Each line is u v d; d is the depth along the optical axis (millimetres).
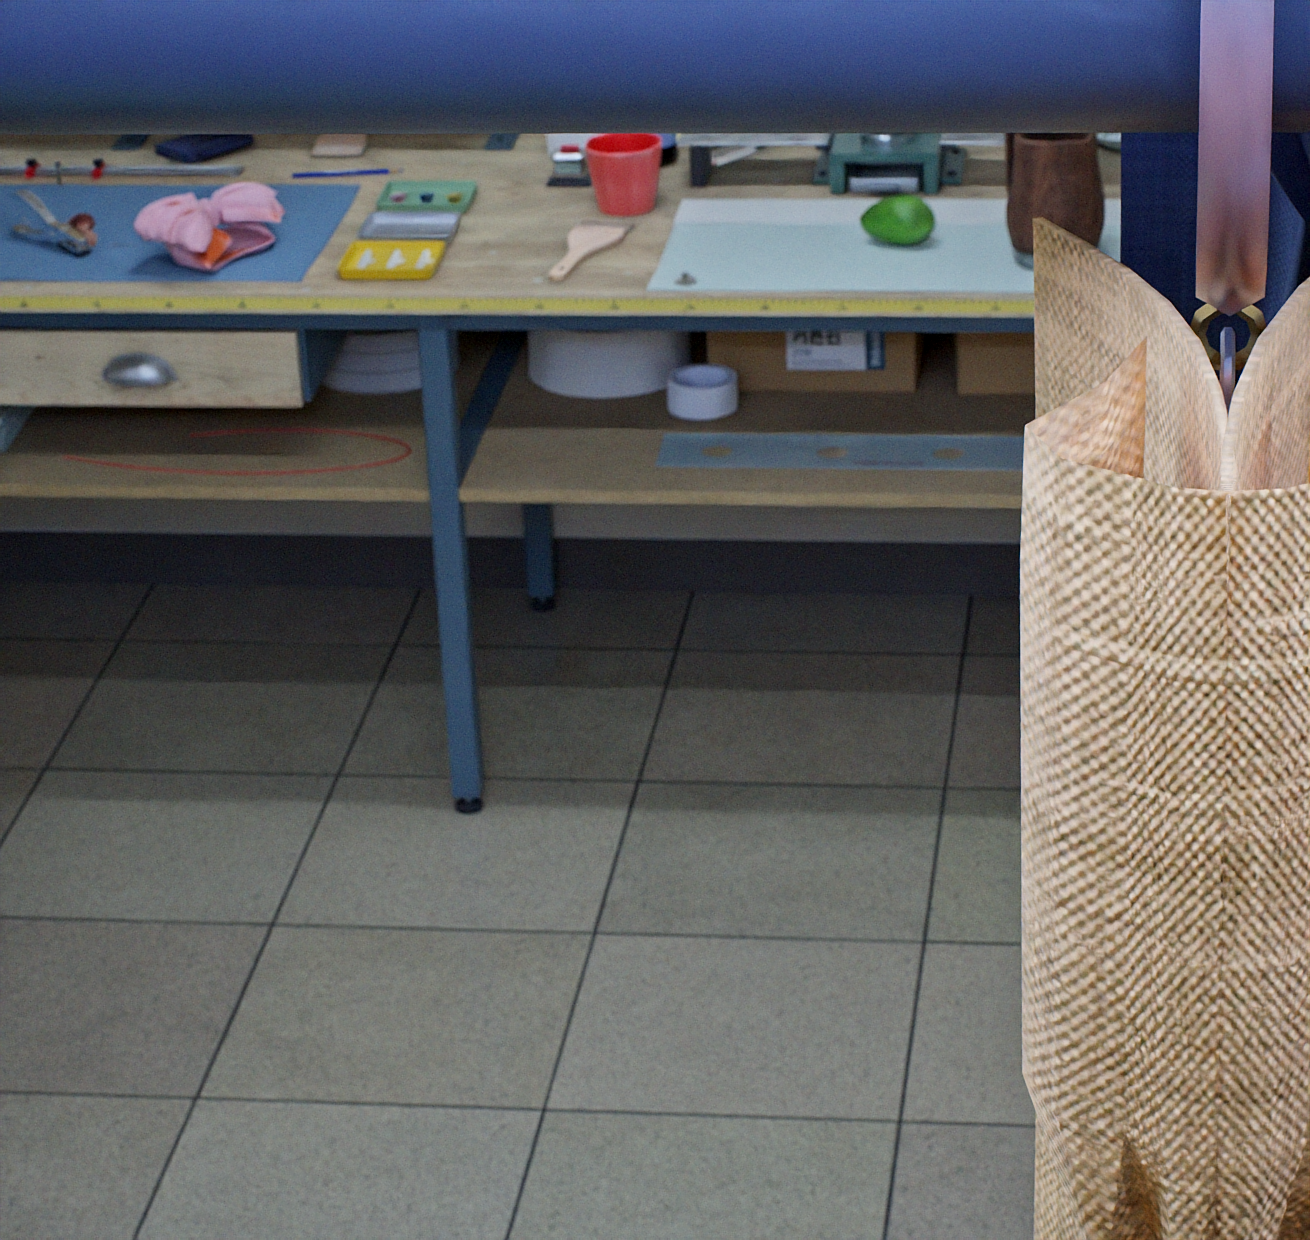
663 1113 4774
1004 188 5414
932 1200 4573
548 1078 4857
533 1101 4809
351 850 5427
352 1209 4610
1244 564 388
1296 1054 414
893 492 5221
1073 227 5054
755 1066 4861
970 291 5046
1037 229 462
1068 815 410
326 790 5596
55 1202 4651
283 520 6207
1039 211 5050
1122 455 423
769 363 5553
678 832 5432
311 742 5739
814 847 5375
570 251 5228
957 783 5530
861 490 5231
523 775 5612
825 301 5064
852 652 5938
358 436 5486
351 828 5487
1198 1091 414
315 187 5545
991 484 5231
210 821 5525
